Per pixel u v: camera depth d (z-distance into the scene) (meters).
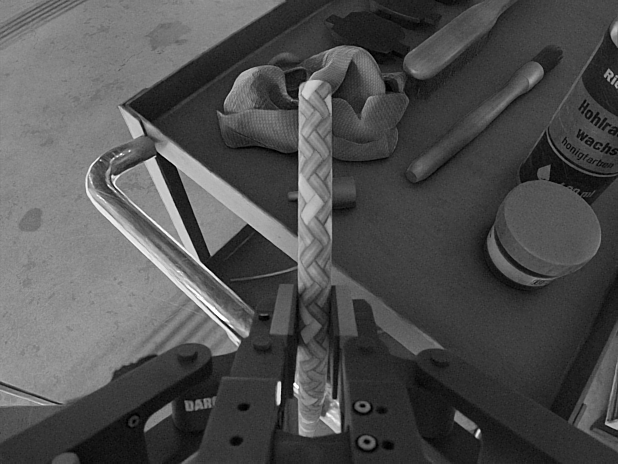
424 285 0.309
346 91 0.379
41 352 1.034
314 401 0.171
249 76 0.358
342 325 0.125
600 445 0.077
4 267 1.154
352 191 0.323
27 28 1.734
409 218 0.338
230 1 1.809
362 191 0.351
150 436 0.106
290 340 0.120
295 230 0.332
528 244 0.263
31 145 1.387
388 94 0.373
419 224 0.335
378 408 0.083
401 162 0.367
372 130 0.355
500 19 0.479
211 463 0.069
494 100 0.381
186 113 0.397
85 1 1.829
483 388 0.095
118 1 1.822
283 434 0.085
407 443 0.073
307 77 0.399
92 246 1.191
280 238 0.310
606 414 0.957
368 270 0.315
